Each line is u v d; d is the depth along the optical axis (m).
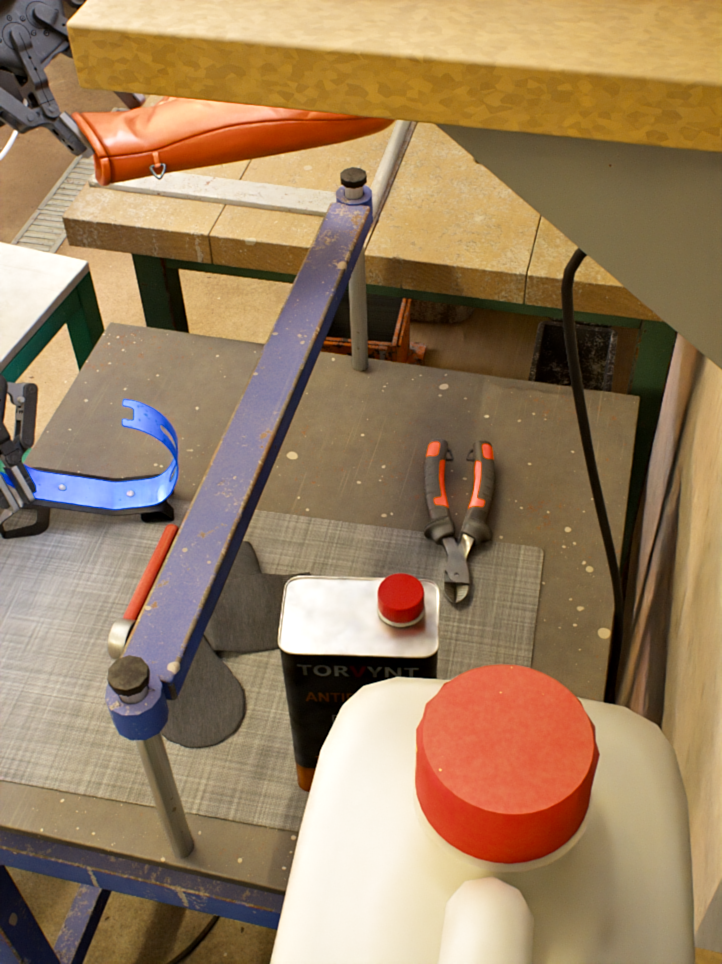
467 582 1.031
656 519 1.539
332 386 1.236
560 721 0.308
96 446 1.182
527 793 0.294
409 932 0.331
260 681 0.980
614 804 0.365
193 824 0.894
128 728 0.723
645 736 0.383
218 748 0.937
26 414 1.037
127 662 0.713
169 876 0.980
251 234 1.259
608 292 1.189
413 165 1.346
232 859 0.874
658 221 0.490
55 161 2.969
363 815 0.365
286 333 0.962
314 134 0.919
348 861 0.355
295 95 0.355
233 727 0.947
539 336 2.034
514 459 1.154
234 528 0.817
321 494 1.128
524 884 0.323
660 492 1.545
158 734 0.757
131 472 1.156
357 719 0.390
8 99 0.867
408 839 0.347
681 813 0.367
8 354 1.463
